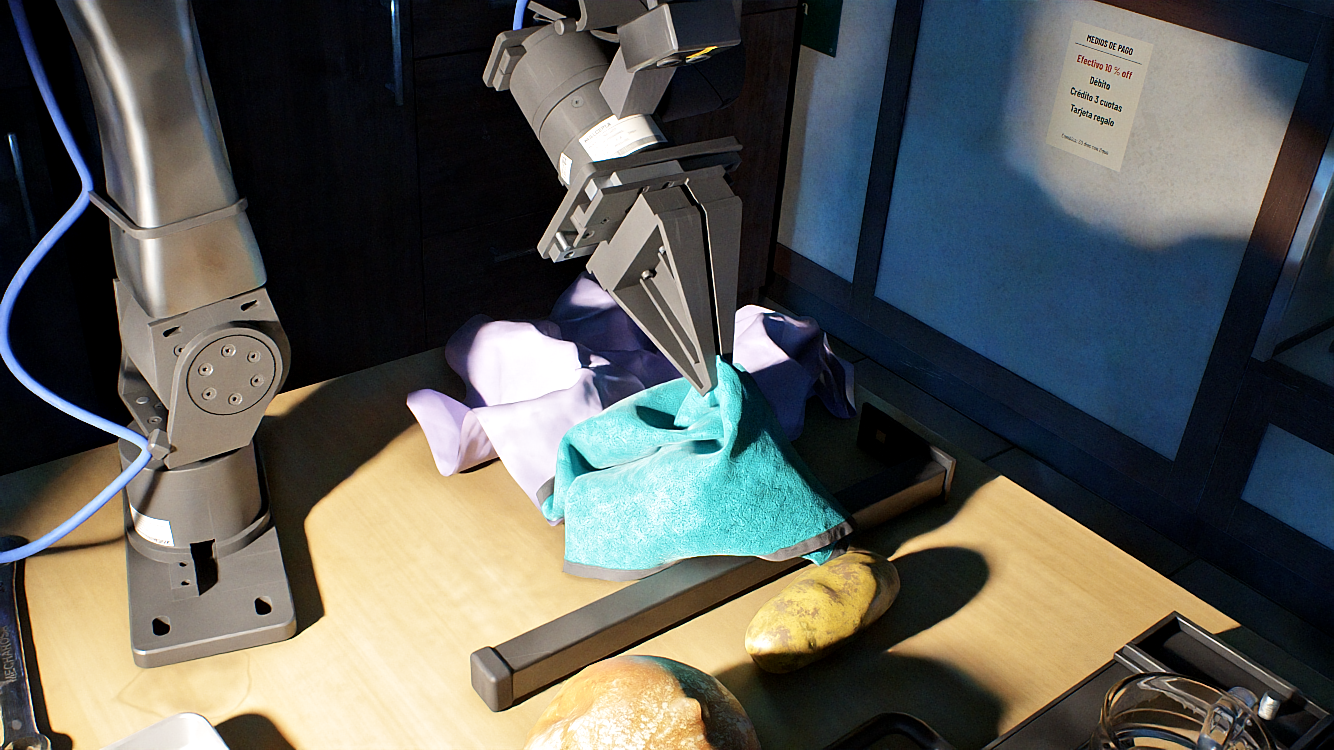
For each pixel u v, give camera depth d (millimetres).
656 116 654
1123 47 1966
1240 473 2005
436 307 2196
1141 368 2107
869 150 2463
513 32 655
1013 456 2377
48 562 644
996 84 2178
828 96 2511
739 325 824
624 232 630
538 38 658
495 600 641
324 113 1897
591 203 604
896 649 629
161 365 576
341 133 1930
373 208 2026
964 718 592
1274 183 1827
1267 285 1880
